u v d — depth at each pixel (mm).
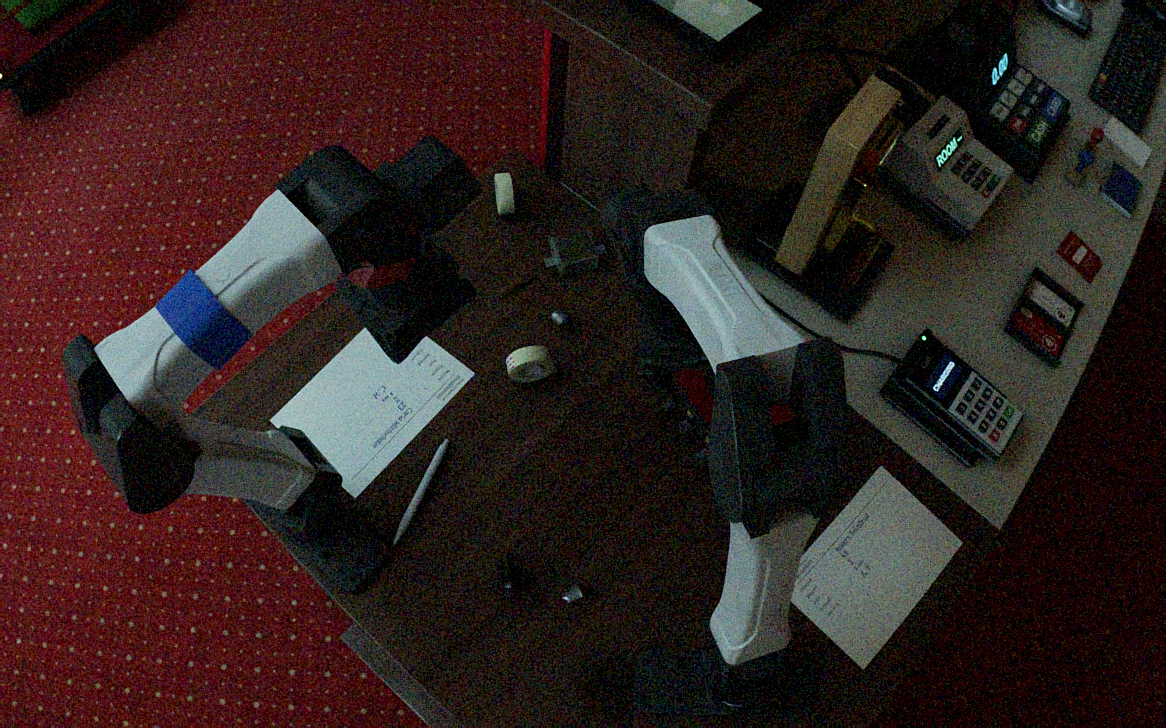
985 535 961
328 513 881
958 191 1149
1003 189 1244
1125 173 1271
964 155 1181
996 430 988
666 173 1023
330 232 587
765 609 693
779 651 751
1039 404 1054
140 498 589
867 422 1038
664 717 857
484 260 1140
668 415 1037
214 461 674
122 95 2327
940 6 1475
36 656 1524
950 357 1042
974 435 991
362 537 939
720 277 667
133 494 579
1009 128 1254
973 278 1154
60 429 1794
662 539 960
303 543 926
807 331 1096
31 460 1750
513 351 1075
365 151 2216
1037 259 1177
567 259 1109
